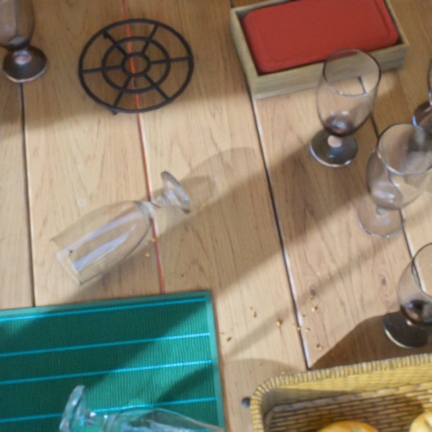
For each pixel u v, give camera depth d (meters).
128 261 1.100
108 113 1.205
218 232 1.118
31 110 1.209
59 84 1.229
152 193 1.146
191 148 1.177
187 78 1.208
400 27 1.207
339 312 1.065
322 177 1.154
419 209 1.129
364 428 0.952
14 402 1.014
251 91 1.211
